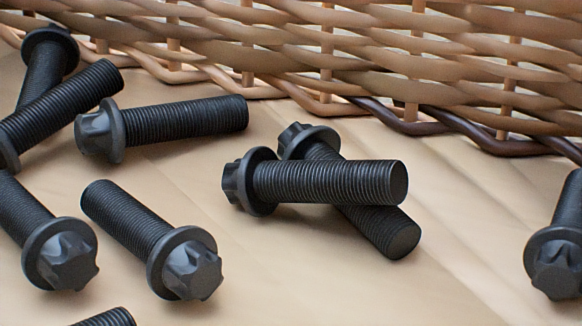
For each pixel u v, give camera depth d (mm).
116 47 461
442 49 392
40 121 386
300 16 409
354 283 338
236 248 353
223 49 433
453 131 416
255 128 420
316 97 440
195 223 365
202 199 378
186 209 372
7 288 335
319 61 415
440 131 414
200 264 313
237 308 327
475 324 321
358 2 396
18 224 337
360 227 351
